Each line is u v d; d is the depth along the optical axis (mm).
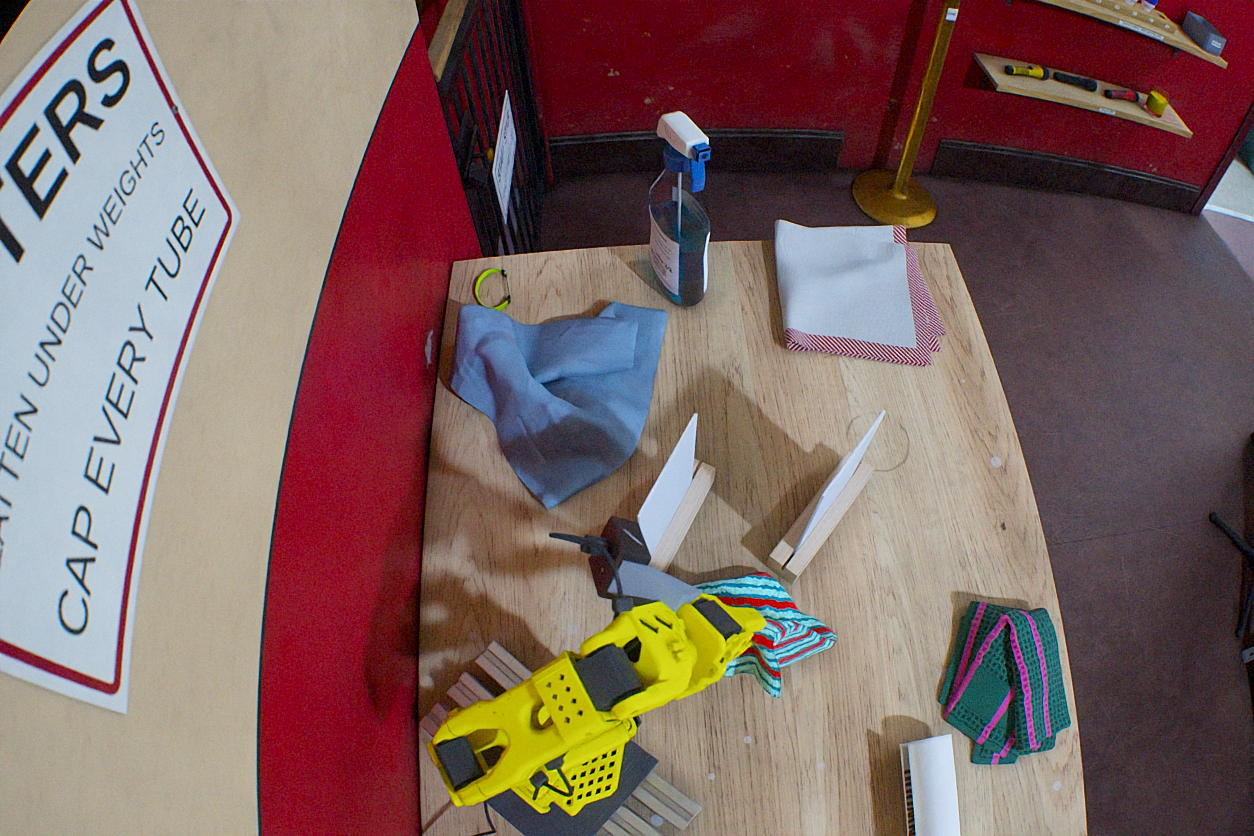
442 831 601
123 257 249
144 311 271
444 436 793
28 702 168
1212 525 1636
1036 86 1682
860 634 687
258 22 342
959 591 703
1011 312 1968
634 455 779
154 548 280
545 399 733
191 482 320
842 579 713
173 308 298
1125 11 1362
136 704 244
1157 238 2171
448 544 736
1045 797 595
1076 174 2163
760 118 2051
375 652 573
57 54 163
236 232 363
